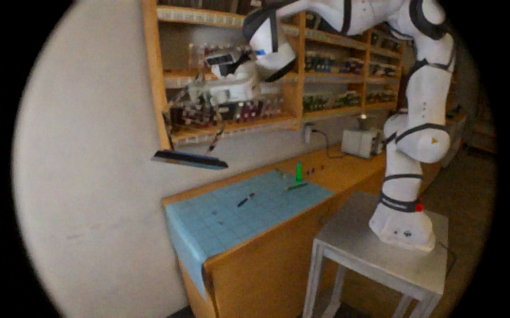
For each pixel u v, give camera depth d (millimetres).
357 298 1412
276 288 951
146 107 853
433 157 497
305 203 934
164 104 756
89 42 662
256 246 747
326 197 978
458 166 3560
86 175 781
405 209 625
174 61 851
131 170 886
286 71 567
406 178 603
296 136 1464
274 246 841
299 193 1018
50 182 704
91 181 798
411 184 601
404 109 1848
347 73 1466
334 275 1361
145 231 999
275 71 563
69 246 798
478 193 2612
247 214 866
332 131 1713
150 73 800
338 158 1458
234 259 721
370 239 677
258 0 902
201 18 747
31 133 623
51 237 744
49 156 682
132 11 712
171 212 886
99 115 755
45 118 643
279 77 584
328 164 1359
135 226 962
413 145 522
